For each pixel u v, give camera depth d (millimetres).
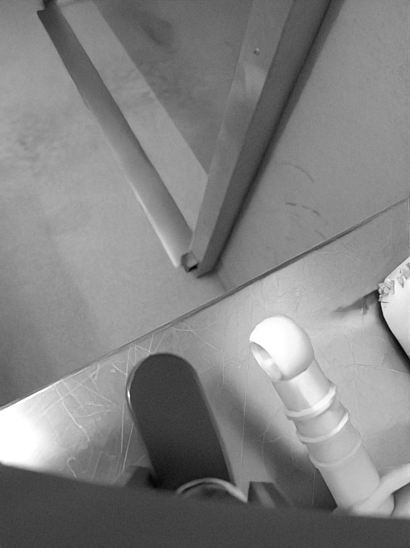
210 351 209
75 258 1124
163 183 1239
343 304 227
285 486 189
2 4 1475
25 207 1162
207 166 1286
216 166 699
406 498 146
